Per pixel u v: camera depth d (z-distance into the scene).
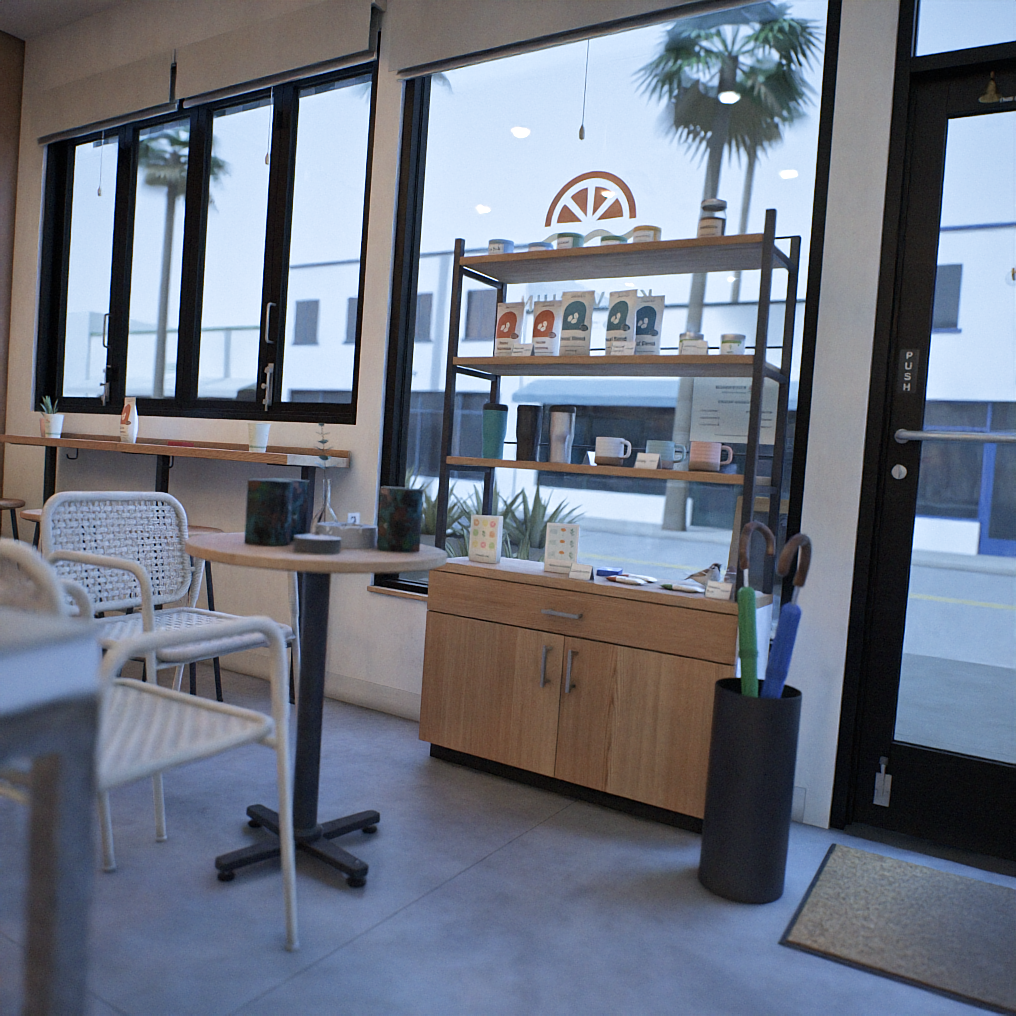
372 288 3.321
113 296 4.312
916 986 1.673
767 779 1.961
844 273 2.414
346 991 1.549
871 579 2.438
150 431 4.041
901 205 2.376
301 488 2.091
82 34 4.329
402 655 3.254
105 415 4.226
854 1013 1.579
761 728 1.956
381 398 3.300
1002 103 2.268
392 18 3.174
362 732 3.036
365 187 3.435
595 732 2.444
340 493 3.413
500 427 2.753
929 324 2.369
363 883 1.932
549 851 2.187
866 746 2.461
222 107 3.905
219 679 3.258
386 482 3.315
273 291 3.711
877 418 2.391
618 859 2.167
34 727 0.718
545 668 2.489
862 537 2.413
